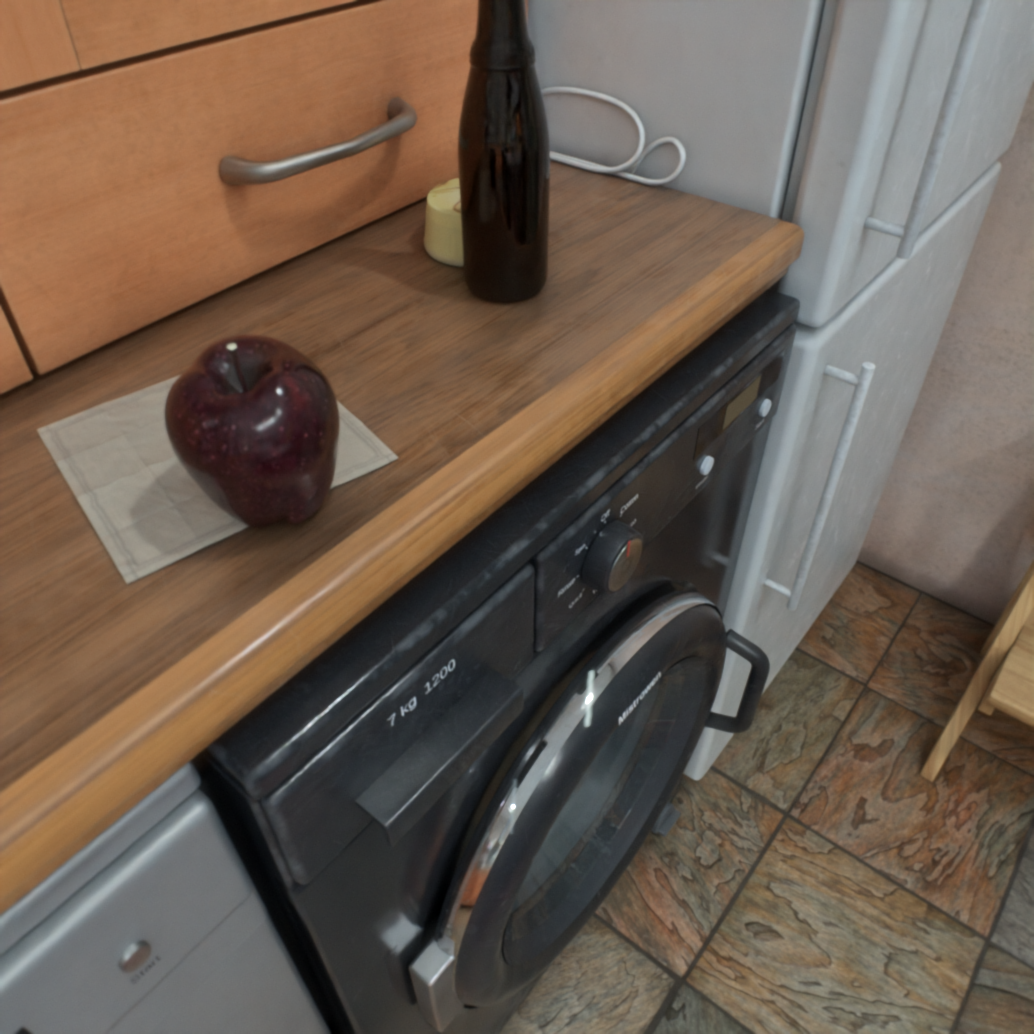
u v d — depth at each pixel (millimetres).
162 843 396
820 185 676
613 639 689
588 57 745
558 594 575
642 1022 1073
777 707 1425
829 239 695
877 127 634
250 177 558
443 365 540
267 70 559
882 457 1315
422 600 473
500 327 574
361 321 582
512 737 634
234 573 406
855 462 1149
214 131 548
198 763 443
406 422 495
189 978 467
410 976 687
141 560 411
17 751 335
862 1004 1084
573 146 806
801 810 1286
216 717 370
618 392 546
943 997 1088
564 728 640
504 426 492
